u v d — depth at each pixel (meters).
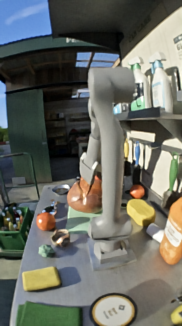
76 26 0.600
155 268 0.292
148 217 0.466
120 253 0.337
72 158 5.335
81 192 0.575
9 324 0.374
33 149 2.916
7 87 2.536
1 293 0.660
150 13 0.327
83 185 0.611
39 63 2.307
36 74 2.583
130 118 0.484
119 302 0.182
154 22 0.340
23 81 2.573
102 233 0.329
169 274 0.257
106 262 0.332
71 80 2.753
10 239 0.939
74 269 0.327
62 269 0.326
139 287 0.244
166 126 0.384
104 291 0.249
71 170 3.949
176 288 0.204
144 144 0.678
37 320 0.148
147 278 0.266
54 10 0.407
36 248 0.405
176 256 0.271
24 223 1.072
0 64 1.539
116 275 0.296
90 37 0.693
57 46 1.538
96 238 0.337
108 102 0.204
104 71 0.184
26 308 0.175
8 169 4.462
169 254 0.290
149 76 0.525
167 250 0.301
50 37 1.471
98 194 0.568
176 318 0.107
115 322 0.134
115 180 0.269
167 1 0.204
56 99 5.530
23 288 0.242
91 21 0.560
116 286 0.260
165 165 0.530
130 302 0.177
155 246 0.375
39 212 0.627
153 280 0.254
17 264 1.047
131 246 0.397
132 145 0.838
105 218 0.325
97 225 0.336
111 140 0.235
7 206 1.583
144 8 0.401
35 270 0.292
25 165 2.973
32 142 2.874
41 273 0.283
